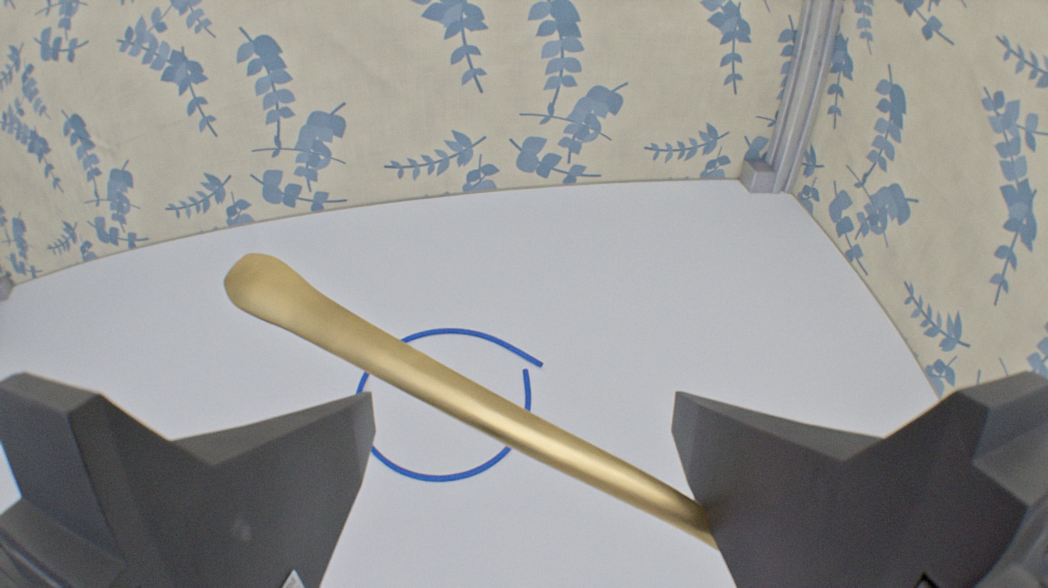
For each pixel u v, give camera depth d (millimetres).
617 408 398
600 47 499
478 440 375
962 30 259
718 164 642
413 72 483
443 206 590
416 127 531
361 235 549
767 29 497
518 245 540
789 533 61
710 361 434
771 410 395
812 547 55
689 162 633
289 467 67
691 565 302
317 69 452
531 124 557
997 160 272
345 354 104
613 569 302
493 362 429
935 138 356
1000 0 186
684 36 499
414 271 507
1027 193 238
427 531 319
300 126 494
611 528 325
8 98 267
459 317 464
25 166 354
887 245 469
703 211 601
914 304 432
